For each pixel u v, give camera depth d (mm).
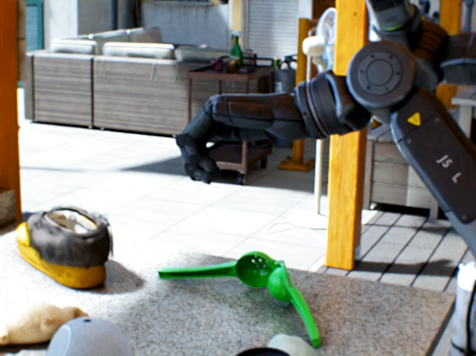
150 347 1094
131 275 1349
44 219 1334
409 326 1172
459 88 8185
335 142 3996
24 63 1668
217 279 1341
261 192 5507
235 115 830
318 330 1157
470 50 1355
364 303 1253
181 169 6079
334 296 1279
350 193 4020
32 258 1362
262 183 5735
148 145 6859
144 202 5221
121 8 10187
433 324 1179
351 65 798
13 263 1387
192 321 1179
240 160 5822
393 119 778
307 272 1379
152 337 1124
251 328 1160
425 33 1403
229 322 1179
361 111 813
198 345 1104
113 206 5121
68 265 1270
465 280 2945
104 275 1298
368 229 4771
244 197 5380
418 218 5004
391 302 1258
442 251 4415
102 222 1314
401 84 774
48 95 7541
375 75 784
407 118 772
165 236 4579
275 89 6843
